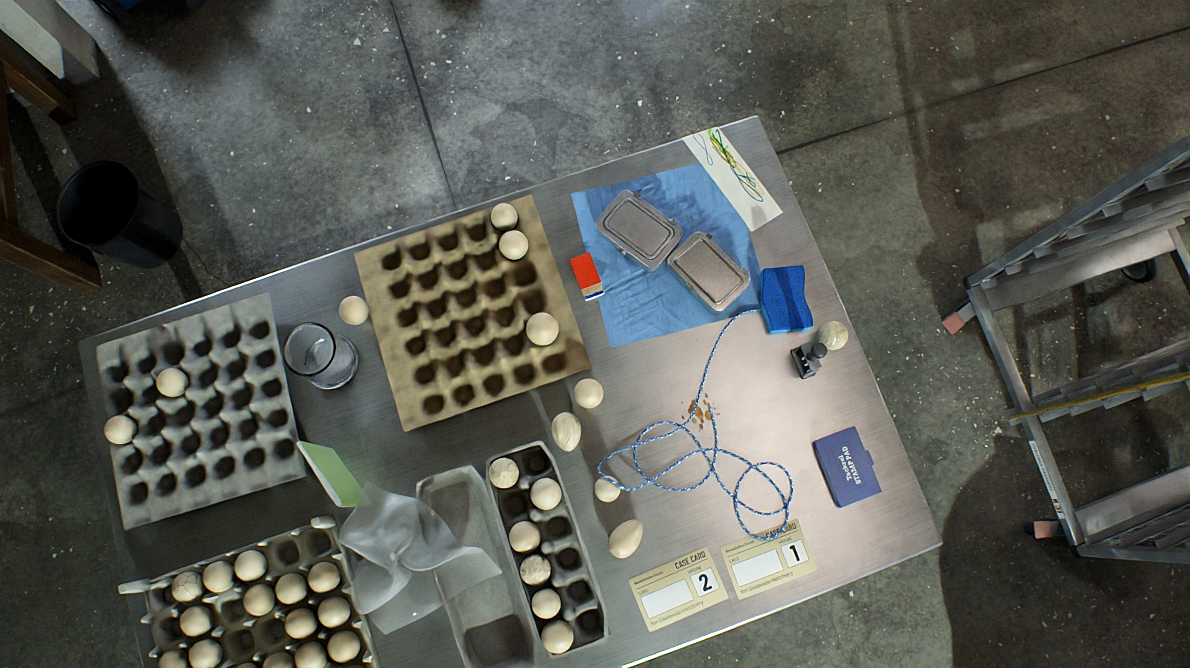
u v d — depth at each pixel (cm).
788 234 122.0
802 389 115.9
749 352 117.3
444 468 113.1
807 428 114.4
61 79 220.5
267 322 117.0
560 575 106.0
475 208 123.2
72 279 198.5
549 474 110.5
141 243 196.1
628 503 111.8
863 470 111.5
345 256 121.3
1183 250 191.4
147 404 113.6
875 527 110.8
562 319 116.5
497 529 107.6
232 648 104.9
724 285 116.8
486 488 108.8
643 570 109.5
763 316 118.7
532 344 114.4
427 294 117.3
